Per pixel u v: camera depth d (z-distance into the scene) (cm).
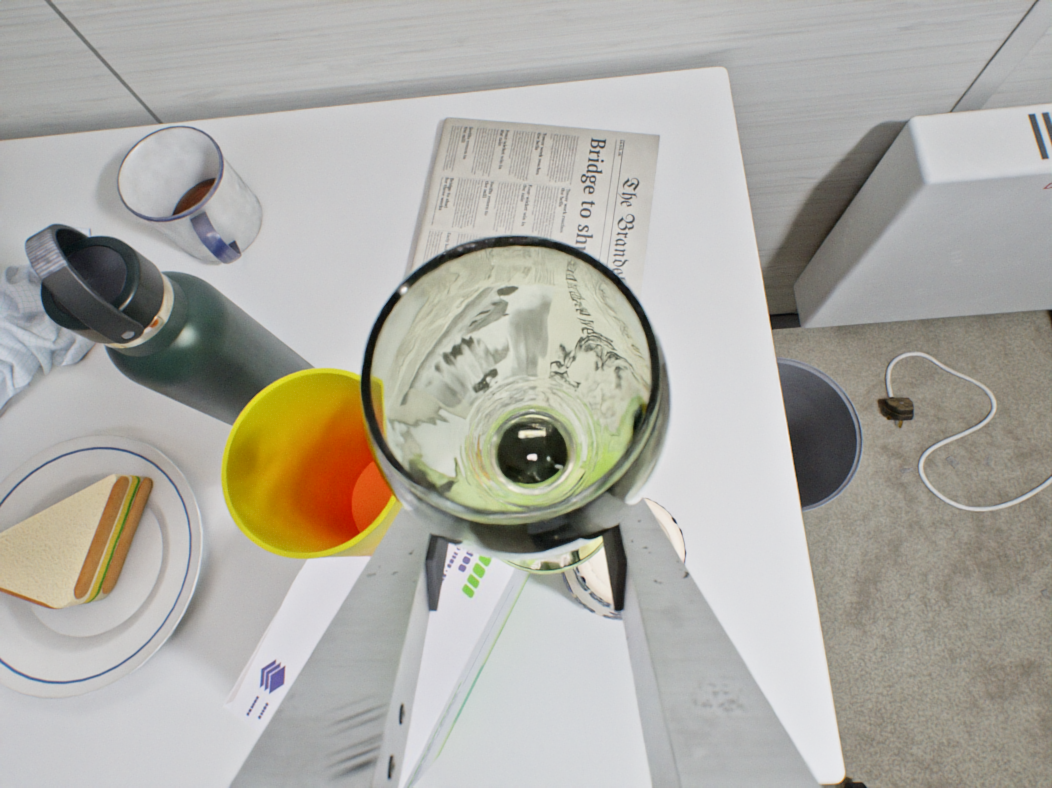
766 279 109.0
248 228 58.1
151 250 60.4
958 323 127.6
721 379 52.8
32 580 47.3
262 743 10.3
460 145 59.2
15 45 56.1
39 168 64.0
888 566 116.5
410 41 58.0
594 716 46.8
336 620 12.9
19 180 63.8
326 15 54.9
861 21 58.5
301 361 49.3
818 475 108.4
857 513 119.4
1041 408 121.9
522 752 46.5
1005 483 118.8
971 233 75.7
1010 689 109.7
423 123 61.9
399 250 58.3
